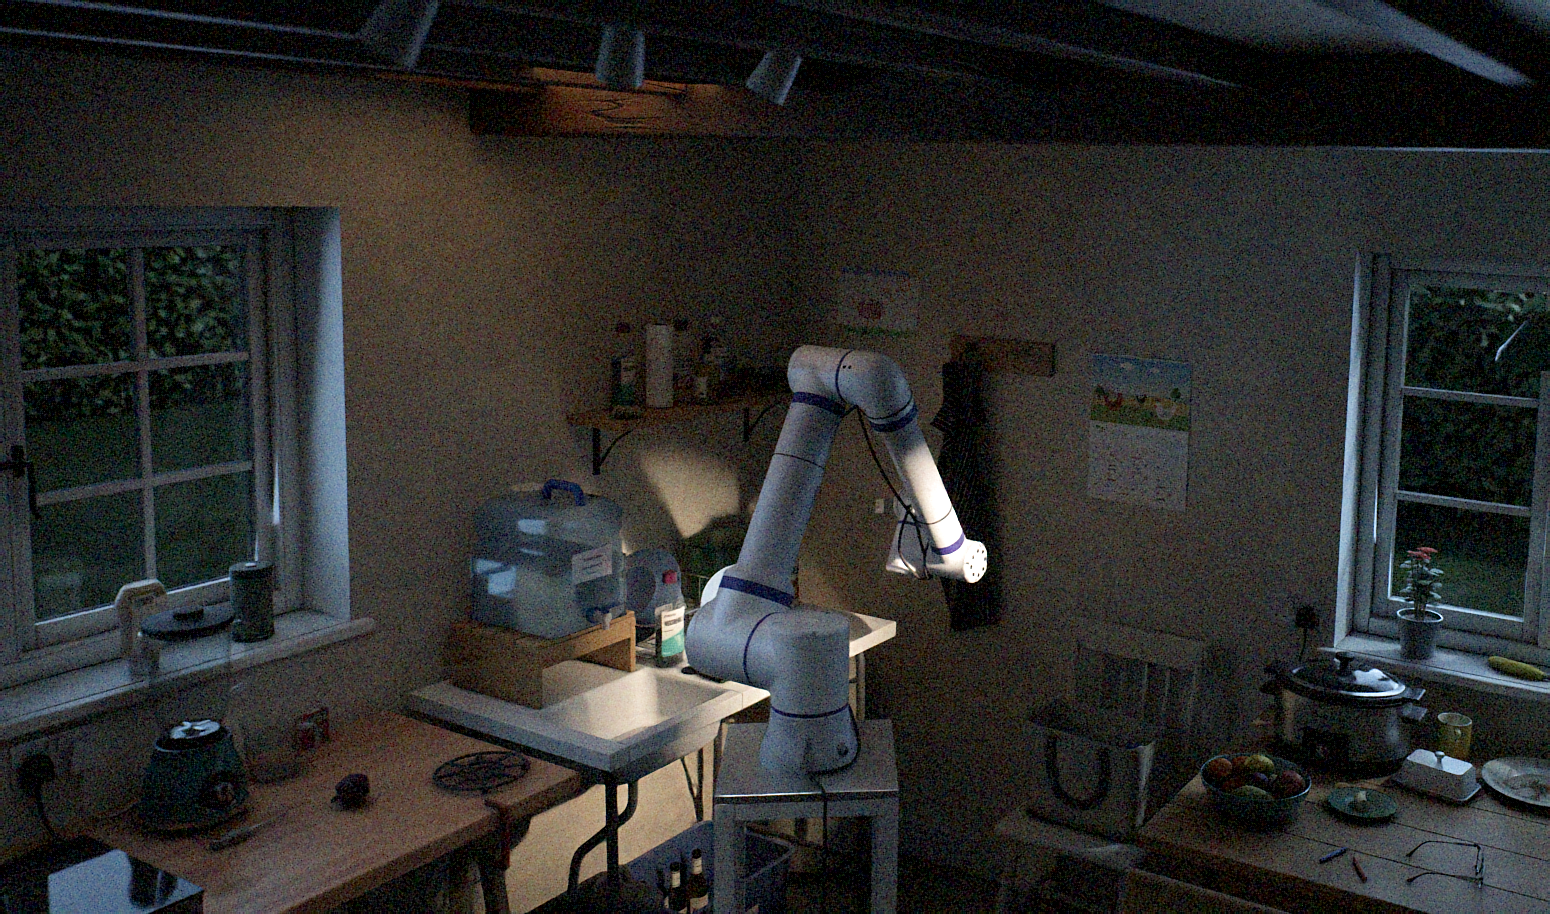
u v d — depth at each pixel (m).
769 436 4.277
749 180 4.099
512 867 3.510
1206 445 3.681
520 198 3.365
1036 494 3.947
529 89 3.067
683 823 4.069
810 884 4.073
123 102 2.549
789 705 2.716
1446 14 1.394
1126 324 3.765
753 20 1.743
